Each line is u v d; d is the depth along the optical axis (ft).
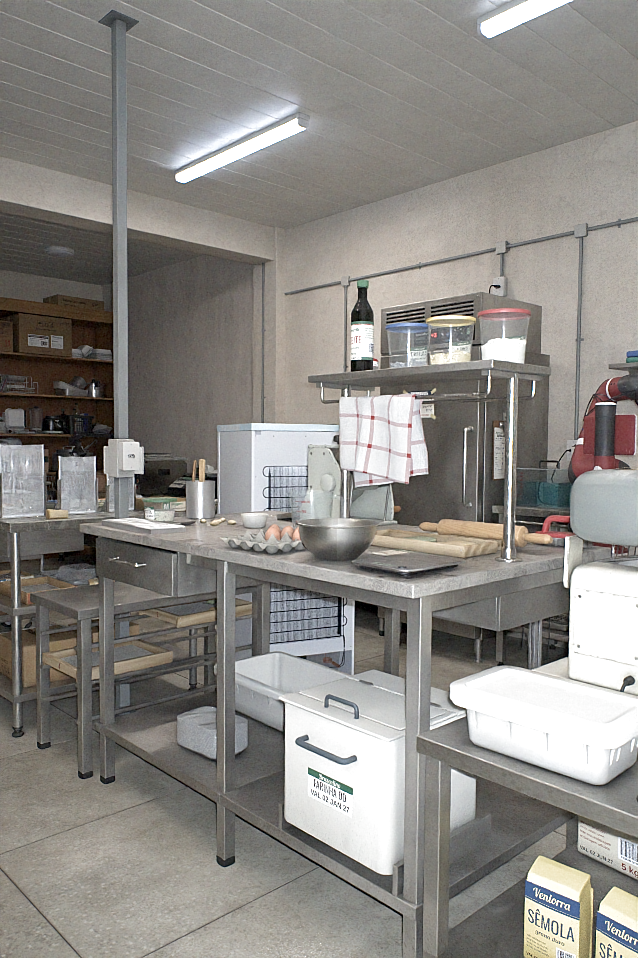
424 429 13.779
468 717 4.786
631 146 13.282
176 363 24.095
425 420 13.756
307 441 11.495
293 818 6.069
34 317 24.163
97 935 5.951
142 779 8.710
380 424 6.511
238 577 7.780
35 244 21.824
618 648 4.909
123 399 10.416
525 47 10.802
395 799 5.367
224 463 12.380
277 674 9.718
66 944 5.842
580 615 5.096
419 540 6.430
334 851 5.919
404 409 6.278
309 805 5.922
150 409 25.335
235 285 21.724
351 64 11.327
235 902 6.393
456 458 13.277
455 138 14.033
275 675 9.715
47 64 11.397
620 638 4.897
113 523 8.119
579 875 4.824
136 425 26.040
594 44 10.708
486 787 7.046
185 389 23.765
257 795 6.850
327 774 5.760
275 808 6.609
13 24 10.310
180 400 23.991
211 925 6.086
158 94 12.351
